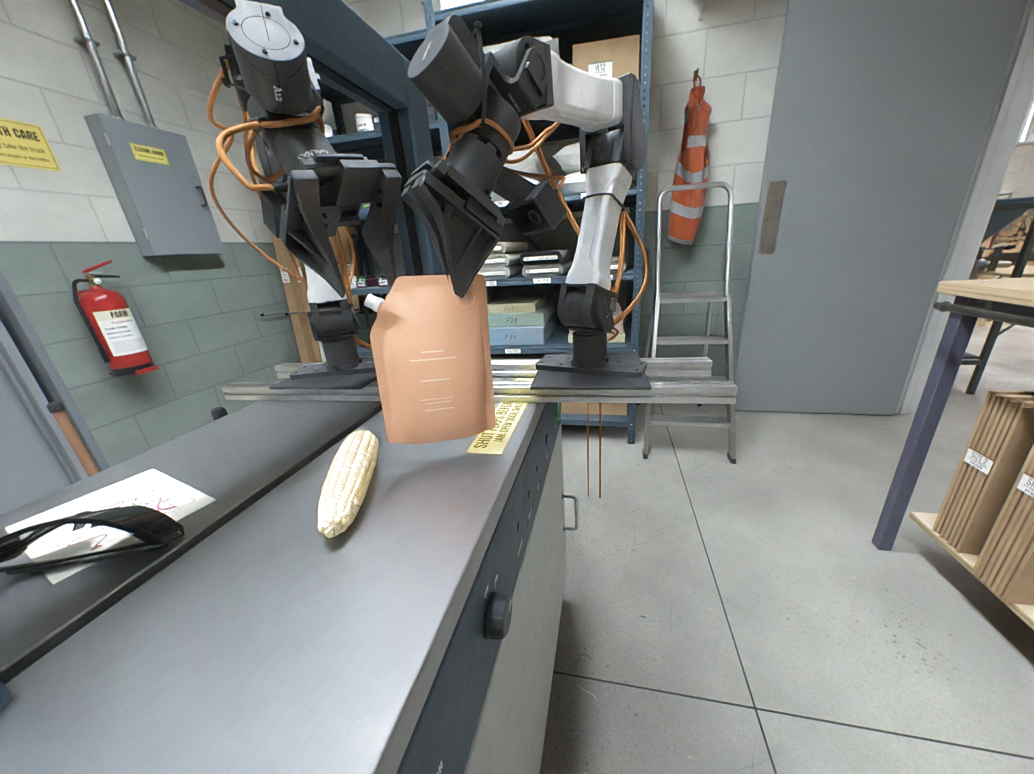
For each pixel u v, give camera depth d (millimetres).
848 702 862
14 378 1509
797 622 1046
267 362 2558
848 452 1821
